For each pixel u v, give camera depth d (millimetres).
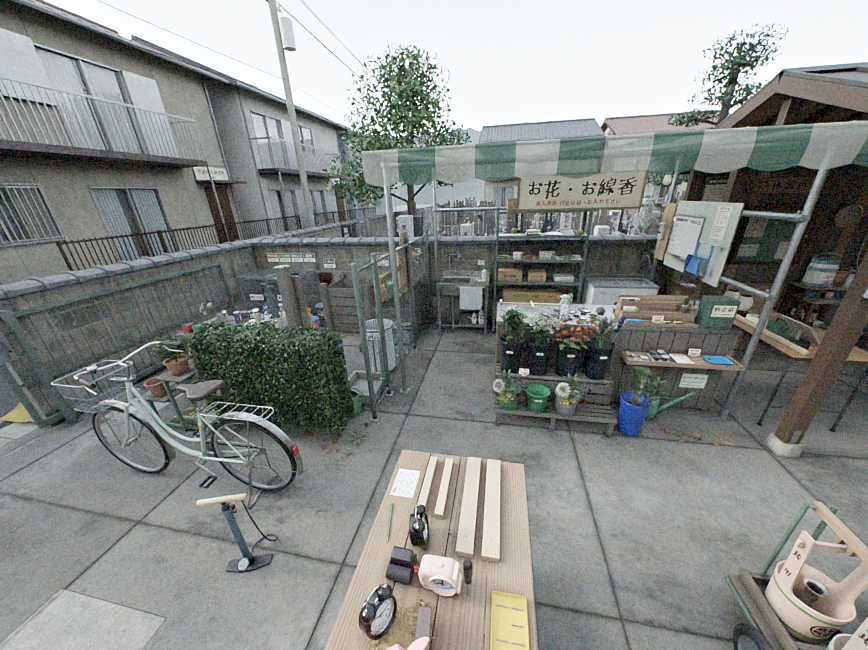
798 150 1666
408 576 1058
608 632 1522
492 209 4491
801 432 2387
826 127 1617
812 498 2129
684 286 3855
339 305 4898
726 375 3558
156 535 2046
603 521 2038
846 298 2054
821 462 2402
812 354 2499
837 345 2103
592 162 1873
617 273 4589
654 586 1692
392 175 2111
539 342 2928
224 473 2504
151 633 1573
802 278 4052
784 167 1712
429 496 1389
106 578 1814
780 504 2099
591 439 2716
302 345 2396
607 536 1949
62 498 2328
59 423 3152
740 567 1760
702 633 1504
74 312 3241
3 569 1872
